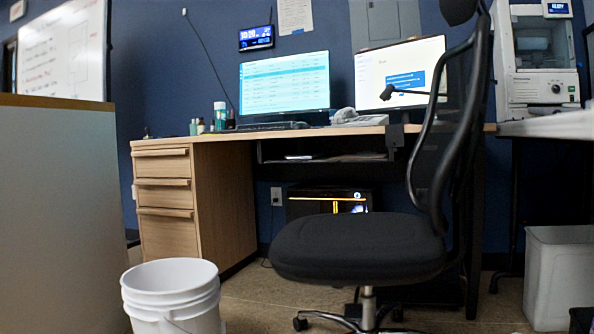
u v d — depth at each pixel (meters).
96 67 2.013
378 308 1.467
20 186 0.864
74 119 1.087
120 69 2.555
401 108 1.622
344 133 1.349
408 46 1.565
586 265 1.005
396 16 1.794
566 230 1.222
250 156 2.142
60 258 1.001
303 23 1.991
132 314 0.925
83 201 1.126
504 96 1.256
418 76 1.537
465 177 0.895
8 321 0.771
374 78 1.736
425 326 1.273
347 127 1.344
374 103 1.747
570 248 1.019
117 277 1.279
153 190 1.737
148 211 1.726
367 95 1.779
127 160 2.607
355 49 1.898
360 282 0.790
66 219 1.042
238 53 2.165
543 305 1.074
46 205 0.960
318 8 1.950
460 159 0.977
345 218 1.147
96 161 1.199
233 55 2.179
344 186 1.769
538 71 1.183
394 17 1.799
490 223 1.731
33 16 3.011
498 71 1.331
